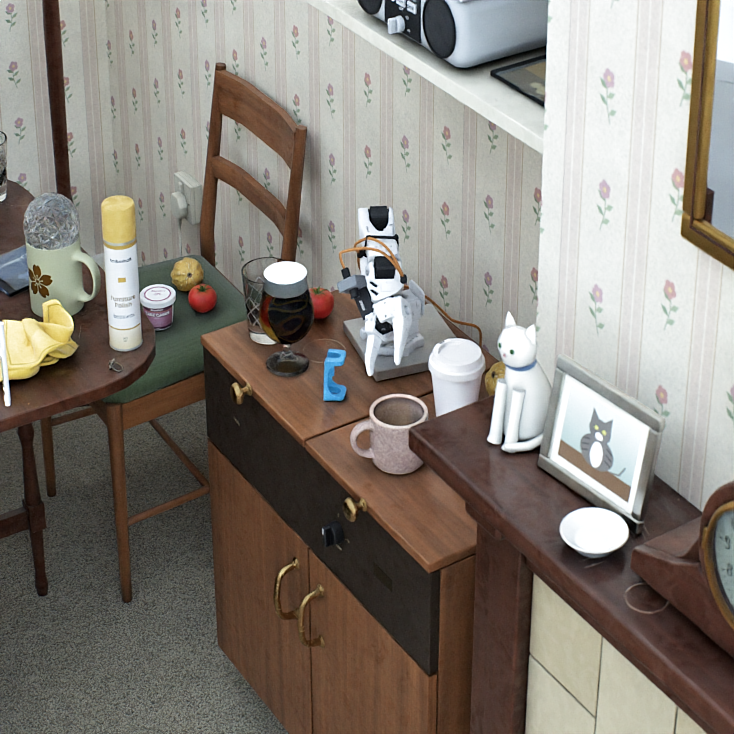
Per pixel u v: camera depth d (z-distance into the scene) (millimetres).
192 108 4151
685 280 2176
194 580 3819
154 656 3614
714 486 2212
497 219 3155
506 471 2318
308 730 3191
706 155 2070
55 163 4266
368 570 2841
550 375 2476
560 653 2404
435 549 2685
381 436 2819
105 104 4568
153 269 3936
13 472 4148
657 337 2249
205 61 4036
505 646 2480
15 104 4430
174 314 3780
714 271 2124
